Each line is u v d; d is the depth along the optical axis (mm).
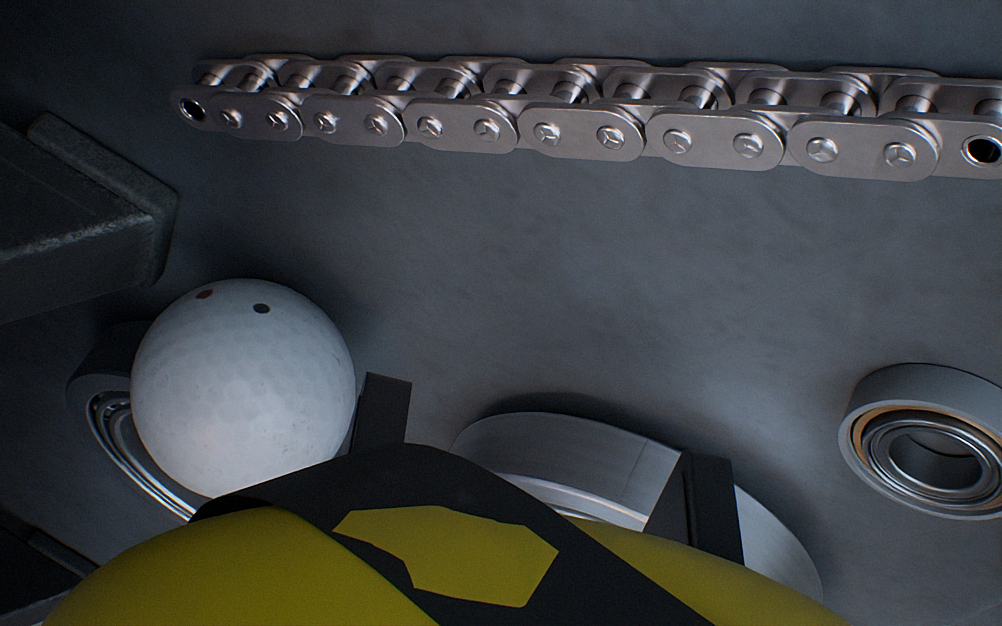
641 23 176
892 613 265
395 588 82
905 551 245
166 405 243
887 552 248
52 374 365
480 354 257
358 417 114
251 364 242
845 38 163
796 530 256
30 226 247
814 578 252
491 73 190
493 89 190
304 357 248
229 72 217
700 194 196
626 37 179
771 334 214
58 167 254
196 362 242
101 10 225
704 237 203
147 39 226
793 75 167
